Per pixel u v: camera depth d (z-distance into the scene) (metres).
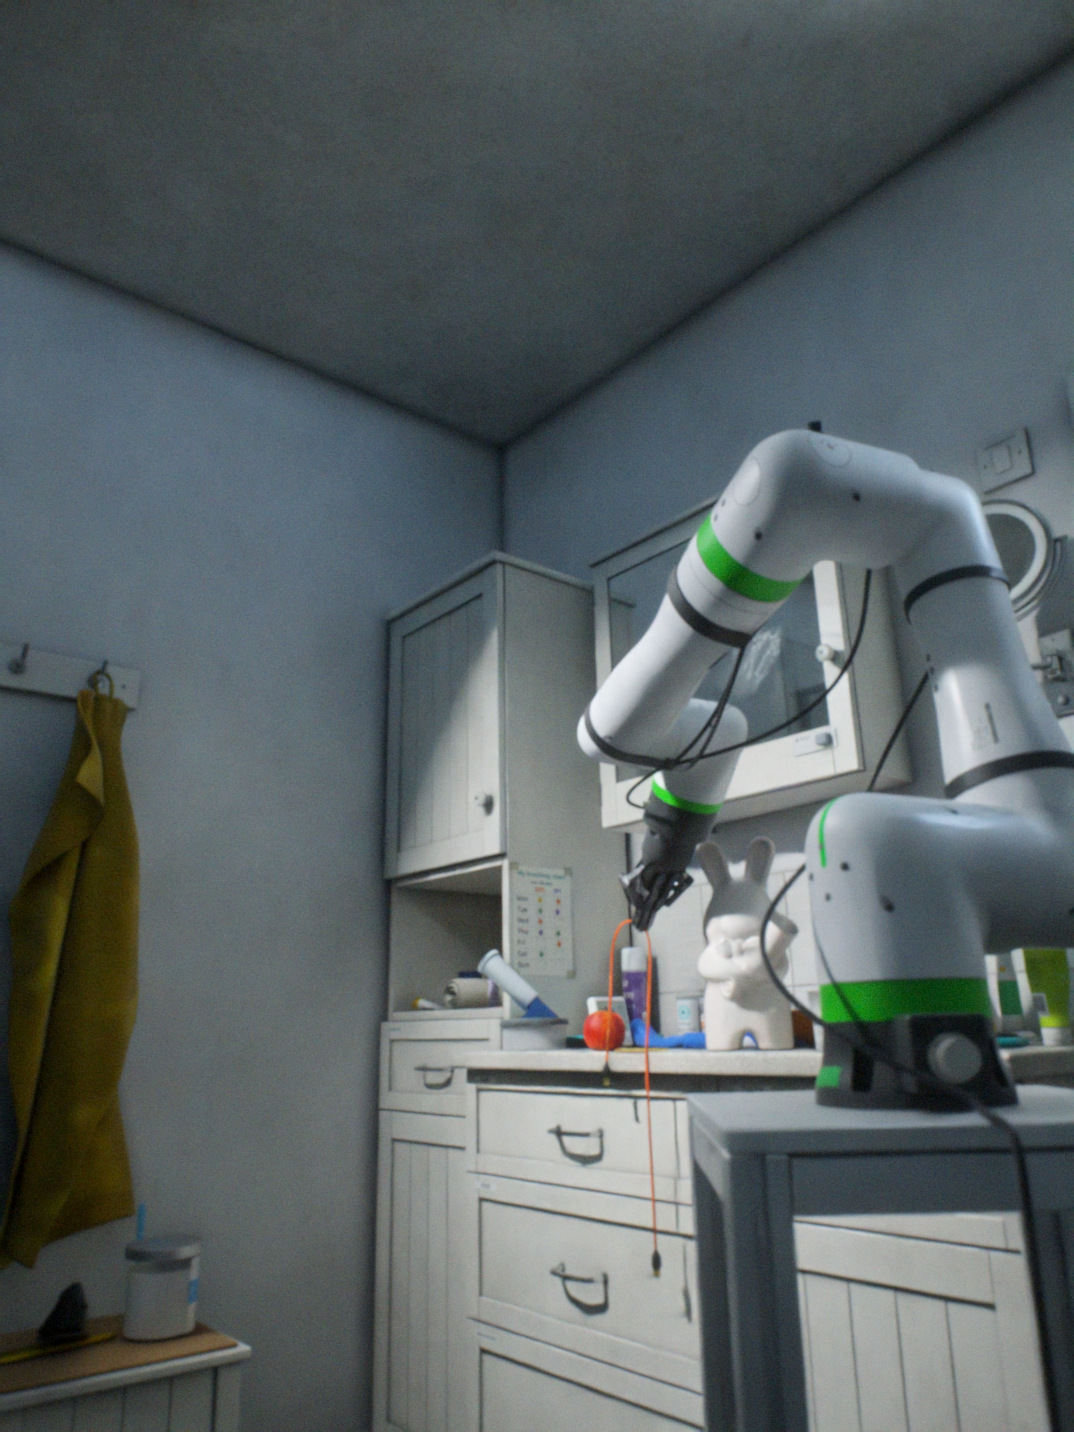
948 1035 0.721
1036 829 0.883
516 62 1.719
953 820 0.839
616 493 2.458
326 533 2.433
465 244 2.125
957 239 1.832
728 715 1.377
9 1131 1.714
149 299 2.261
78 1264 1.732
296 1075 2.065
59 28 1.635
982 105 1.814
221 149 1.877
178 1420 1.382
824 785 1.716
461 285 2.243
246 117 1.811
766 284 2.188
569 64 1.725
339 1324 1.997
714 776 1.376
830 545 1.029
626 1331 1.424
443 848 2.124
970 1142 0.642
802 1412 0.604
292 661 2.290
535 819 2.051
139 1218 1.591
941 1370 1.081
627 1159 1.480
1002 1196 0.633
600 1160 1.521
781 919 1.467
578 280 2.236
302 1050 2.086
